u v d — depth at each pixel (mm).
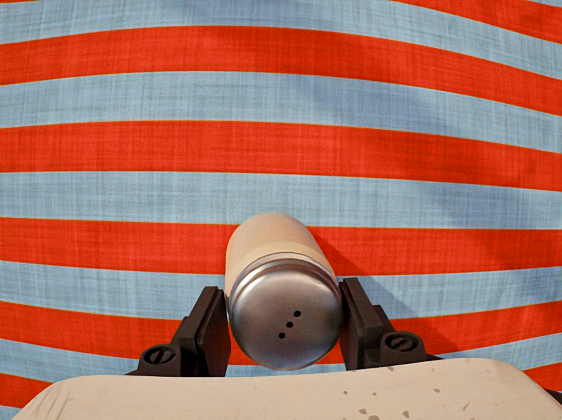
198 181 204
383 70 205
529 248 223
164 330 210
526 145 216
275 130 204
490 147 214
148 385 53
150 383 54
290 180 207
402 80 206
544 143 217
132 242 204
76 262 203
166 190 203
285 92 203
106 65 194
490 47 208
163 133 200
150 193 203
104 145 198
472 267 220
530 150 216
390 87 206
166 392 52
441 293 220
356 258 214
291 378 54
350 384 51
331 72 203
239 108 202
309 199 209
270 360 102
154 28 194
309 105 204
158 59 196
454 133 211
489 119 212
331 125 206
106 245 203
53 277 203
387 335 88
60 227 200
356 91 205
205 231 206
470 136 212
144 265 206
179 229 205
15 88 190
